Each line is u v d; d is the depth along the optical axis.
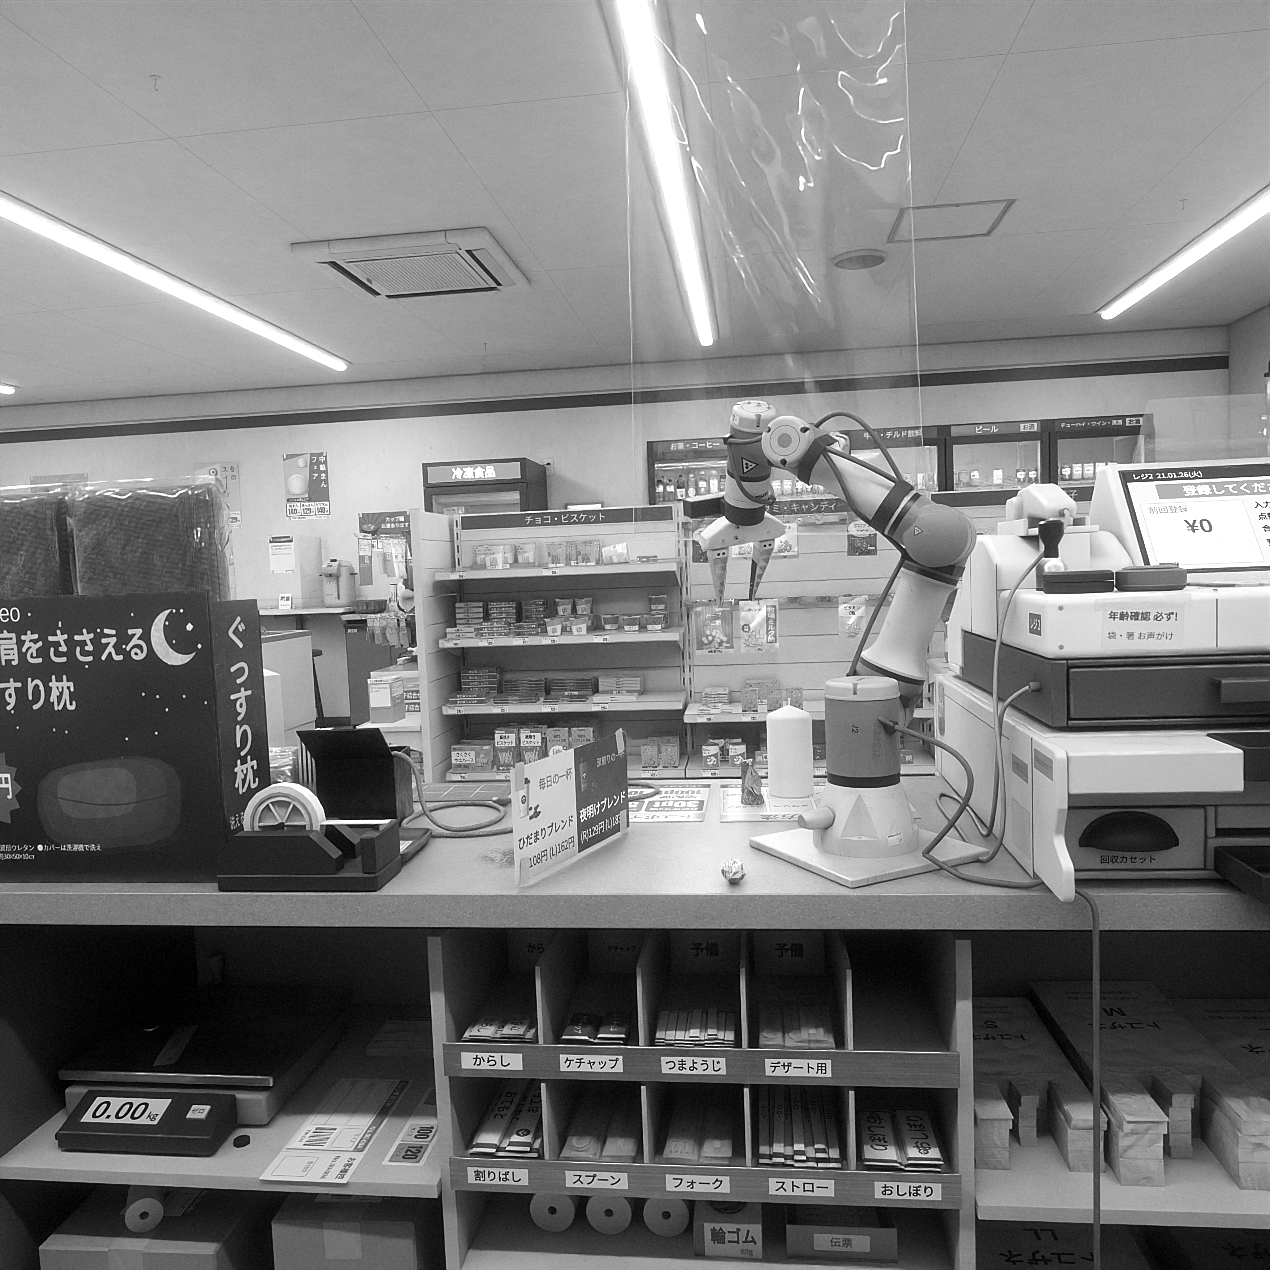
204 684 1.210
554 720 3.965
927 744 3.793
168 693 1.216
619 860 1.257
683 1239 1.287
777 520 1.483
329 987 1.766
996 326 6.720
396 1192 1.234
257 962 1.780
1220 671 1.078
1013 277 5.532
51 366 6.750
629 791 1.635
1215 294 6.077
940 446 7.193
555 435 7.575
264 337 6.205
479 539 3.947
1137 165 3.969
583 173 3.837
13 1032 1.352
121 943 1.587
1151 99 3.385
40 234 4.239
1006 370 7.141
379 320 5.912
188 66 2.916
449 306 5.668
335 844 1.234
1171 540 1.324
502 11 2.700
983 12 2.799
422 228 4.373
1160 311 6.466
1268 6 2.818
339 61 2.926
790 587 3.812
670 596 3.871
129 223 4.158
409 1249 1.282
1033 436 7.110
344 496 7.814
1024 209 4.435
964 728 1.457
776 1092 1.336
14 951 1.359
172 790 1.225
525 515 3.913
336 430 7.782
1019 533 1.372
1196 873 1.087
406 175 3.785
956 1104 1.162
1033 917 1.073
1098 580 1.104
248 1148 1.321
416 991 1.747
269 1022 1.528
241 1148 1.321
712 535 1.449
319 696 7.547
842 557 3.780
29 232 4.210
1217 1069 1.264
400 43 2.841
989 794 1.310
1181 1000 1.530
